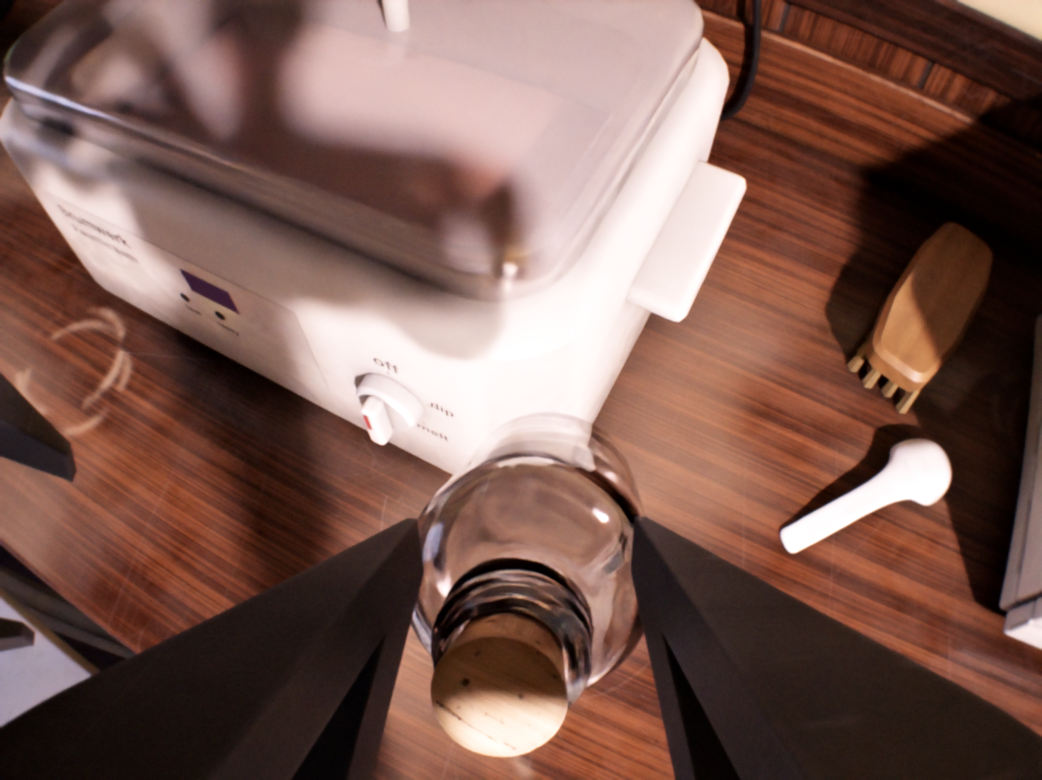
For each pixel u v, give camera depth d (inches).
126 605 15.54
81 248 17.23
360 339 12.94
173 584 15.82
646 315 17.97
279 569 16.04
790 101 21.12
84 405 17.95
